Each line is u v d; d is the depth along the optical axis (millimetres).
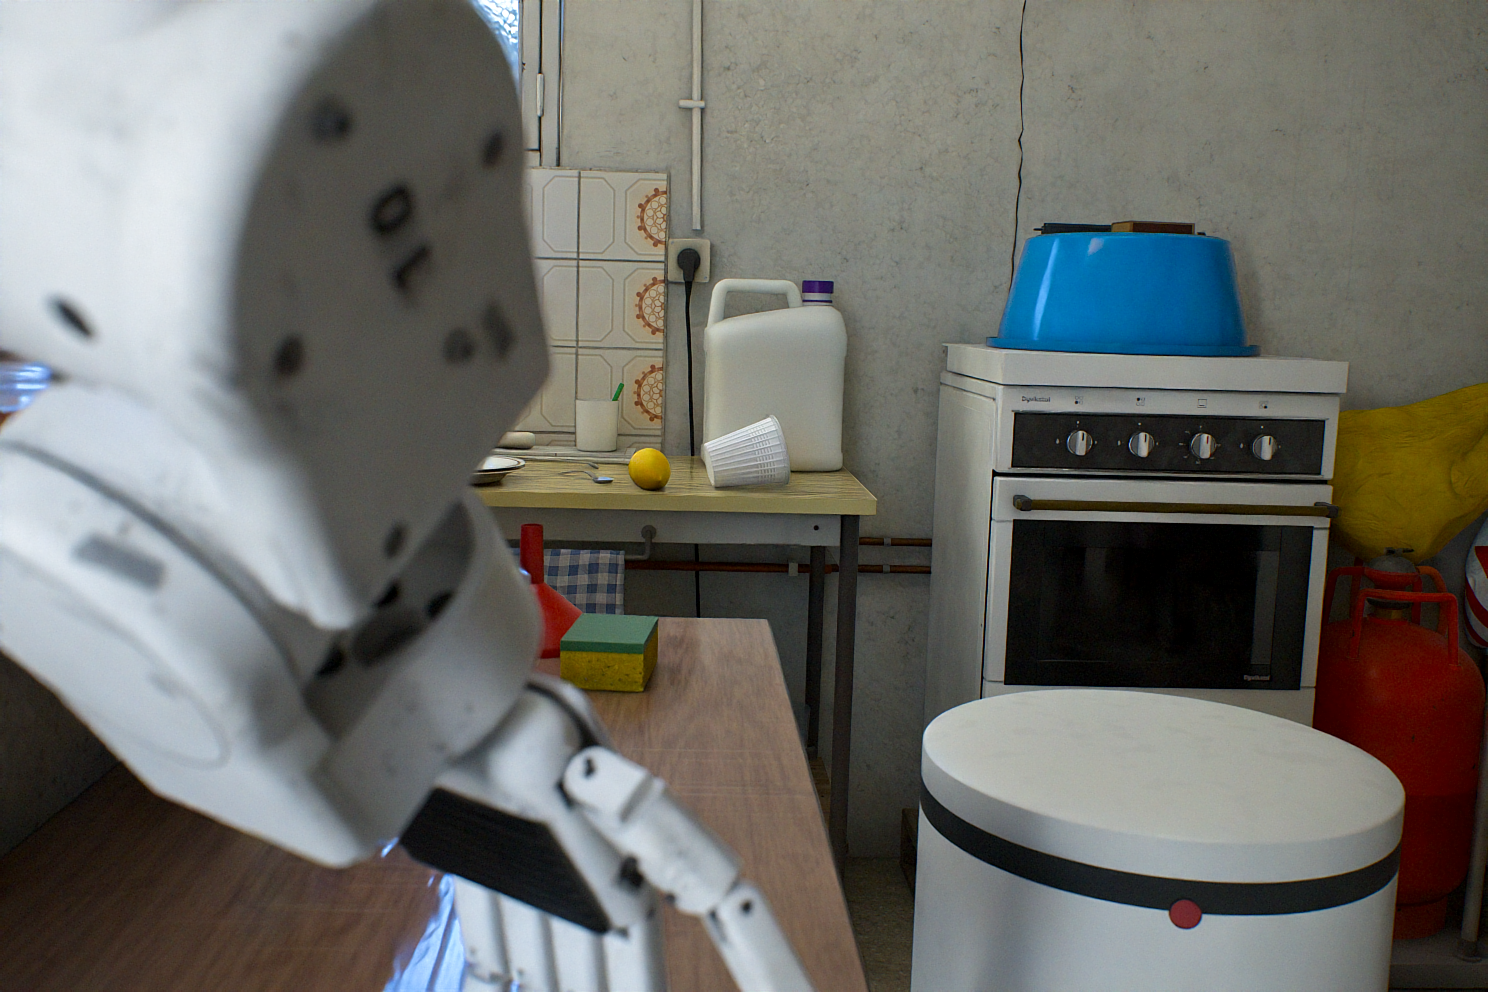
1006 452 1992
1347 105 2429
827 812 2196
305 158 188
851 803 2563
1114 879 892
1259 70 2414
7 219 194
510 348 260
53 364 219
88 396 255
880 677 2535
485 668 316
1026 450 1991
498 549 323
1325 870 889
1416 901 2194
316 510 222
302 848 294
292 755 273
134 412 251
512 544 2472
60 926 639
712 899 338
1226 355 2036
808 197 2412
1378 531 2318
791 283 2280
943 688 2341
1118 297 2035
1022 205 2430
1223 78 2414
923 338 2455
